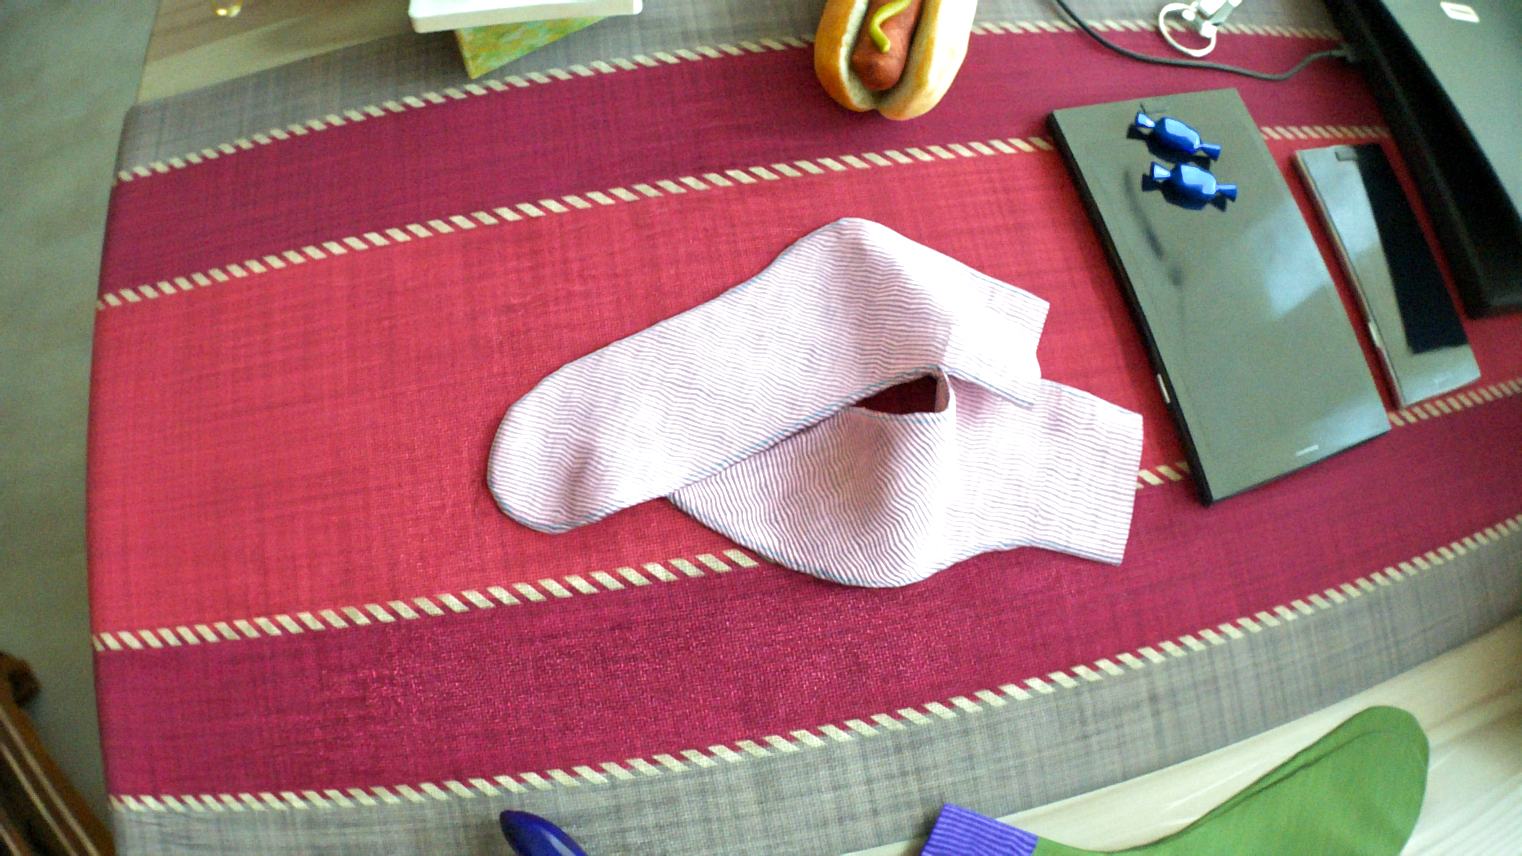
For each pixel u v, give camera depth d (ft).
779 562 1.163
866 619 1.155
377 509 1.172
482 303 1.262
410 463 1.192
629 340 1.240
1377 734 1.105
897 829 1.075
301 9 1.424
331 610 1.130
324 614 1.128
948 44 1.249
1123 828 1.083
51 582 3.452
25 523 3.523
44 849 2.460
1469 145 1.217
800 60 1.399
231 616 1.119
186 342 1.231
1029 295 1.278
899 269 1.238
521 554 1.164
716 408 1.204
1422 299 1.298
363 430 1.203
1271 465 1.195
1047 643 1.151
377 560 1.153
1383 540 1.204
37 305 3.852
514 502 1.171
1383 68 1.396
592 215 1.306
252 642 1.110
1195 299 1.265
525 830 0.994
